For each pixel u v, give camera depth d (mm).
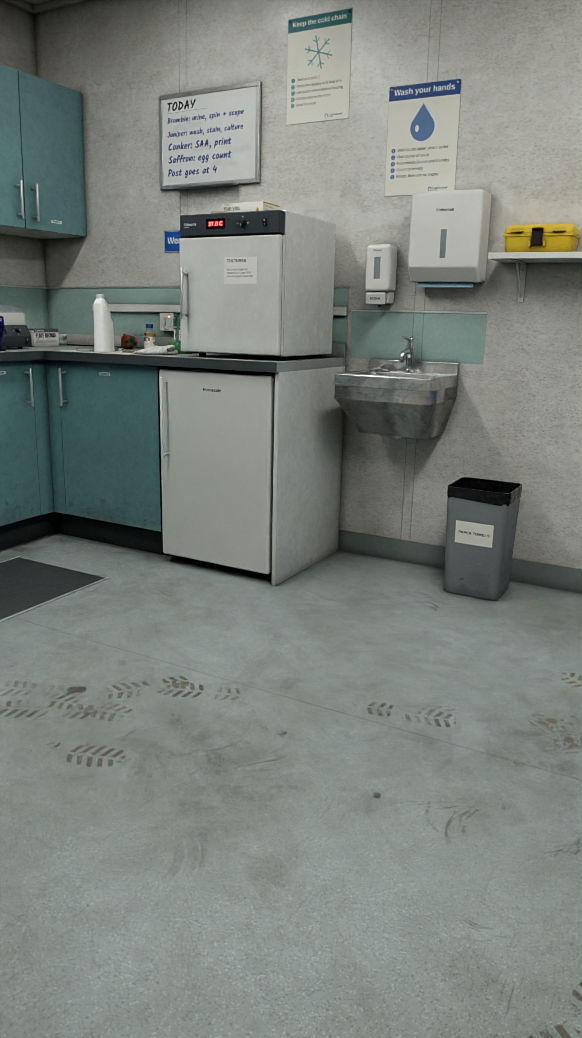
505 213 2931
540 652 2530
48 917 1358
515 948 1313
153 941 1312
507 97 2836
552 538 3115
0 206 3449
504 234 2786
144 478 3350
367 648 2534
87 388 3400
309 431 3178
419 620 2783
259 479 3034
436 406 2983
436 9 2887
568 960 1288
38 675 2285
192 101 3467
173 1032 1140
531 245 2753
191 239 3007
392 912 1392
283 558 3137
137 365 3235
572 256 2668
